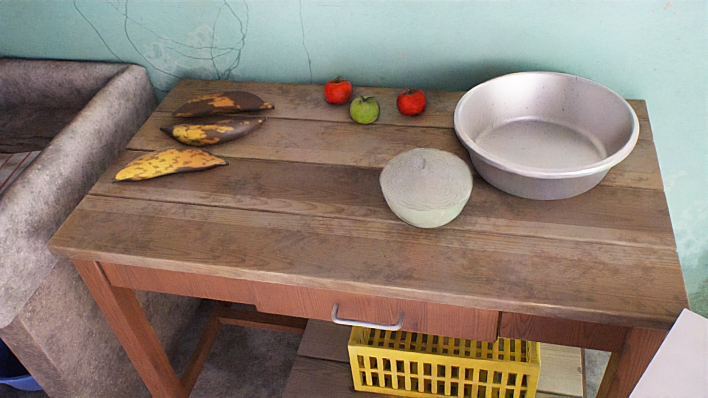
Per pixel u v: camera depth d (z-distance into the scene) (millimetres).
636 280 978
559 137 1264
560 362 1576
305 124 1385
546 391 1522
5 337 1352
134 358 1435
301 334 1953
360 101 1340
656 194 1119
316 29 1428
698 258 1641
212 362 1904
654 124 1400
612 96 1193
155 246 1132
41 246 1290
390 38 1401
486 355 1604
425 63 1425
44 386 1491
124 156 1354
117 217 1203
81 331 1478
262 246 1108
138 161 1266
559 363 1574
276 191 1219
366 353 1442
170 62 1589
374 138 1323
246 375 1859
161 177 1286
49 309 1362
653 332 970
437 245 1072
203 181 1264
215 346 1948
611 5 1240
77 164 1378
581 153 1220
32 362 1410
